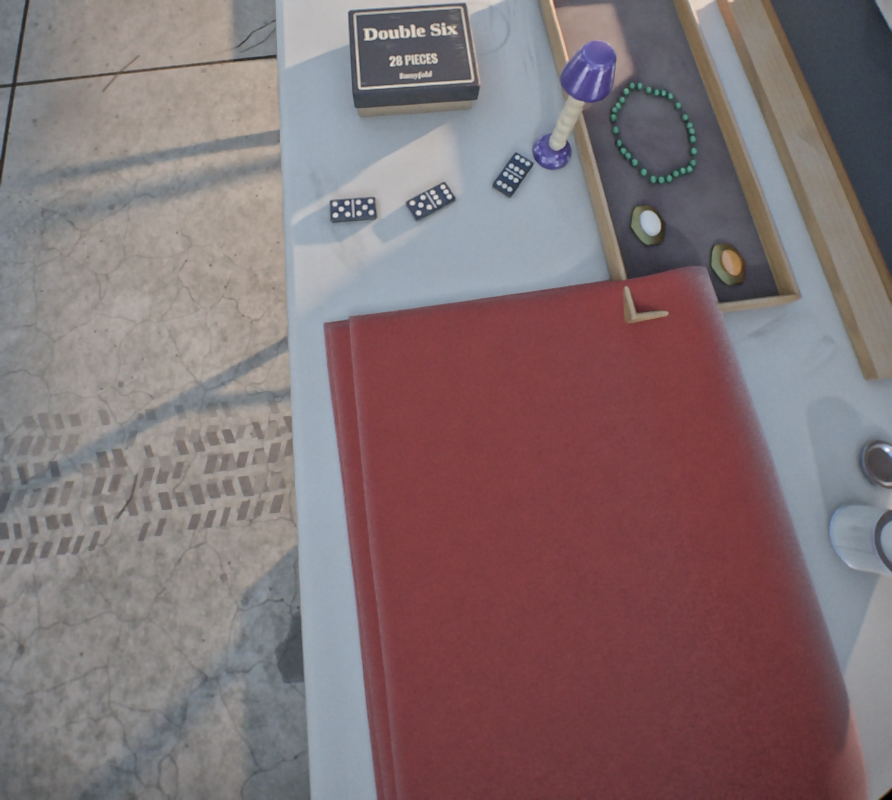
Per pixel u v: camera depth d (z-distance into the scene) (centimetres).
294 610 110.4
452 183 61.8
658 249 58.4
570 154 62.0
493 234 59.7
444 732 44.2
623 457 51.4
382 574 48.2
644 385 53.6
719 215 59.9
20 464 119.8
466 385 53.8
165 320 130.9
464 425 52.5
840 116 59.3
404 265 58.5
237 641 108.5
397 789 42.9
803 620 44.7
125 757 101.8
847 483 51.0
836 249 57.2
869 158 56.5
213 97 152.3
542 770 43.3
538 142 62.2
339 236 59.7
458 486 50.6
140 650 107.9
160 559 113.5
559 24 68.6
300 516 50.5
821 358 55.1
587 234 59.7
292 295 57.6
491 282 57.9
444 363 54.5
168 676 106.4
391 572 48.2
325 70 67.0
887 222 55.0
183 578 112.3
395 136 63.9
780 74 64.7
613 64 47.6
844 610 47.4
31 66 156.2
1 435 121.9
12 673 106.3
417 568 48.3
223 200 141.6
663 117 64.1
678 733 44.0
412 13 63.8
